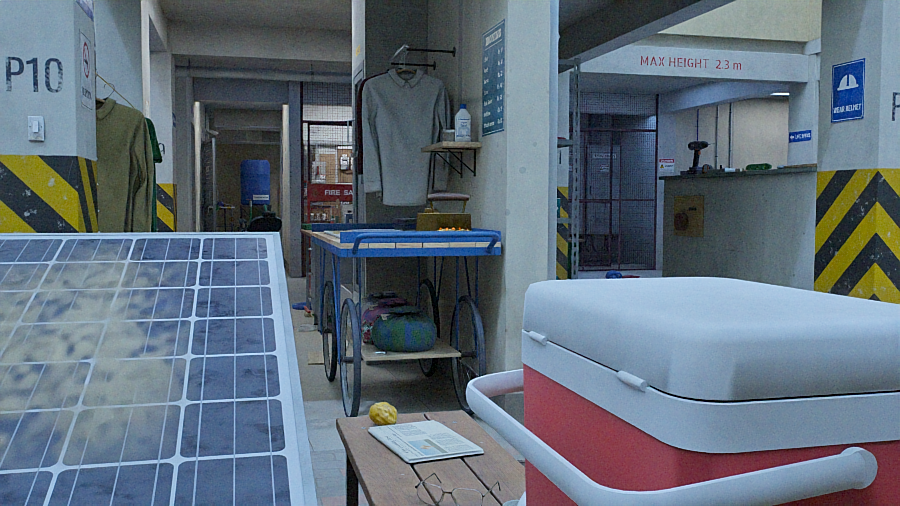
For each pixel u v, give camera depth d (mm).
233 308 1639
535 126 3750
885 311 648
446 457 1858
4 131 3110
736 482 555
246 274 1808
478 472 1775
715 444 565
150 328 1530
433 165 4630
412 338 3906
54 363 1381
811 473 568
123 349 1445
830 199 4390
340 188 10009
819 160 4470
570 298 770
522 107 3729
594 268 12634
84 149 3328
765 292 785
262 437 1224
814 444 581
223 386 1354
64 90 3152
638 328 632
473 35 4229
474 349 4280
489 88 3966
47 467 1119
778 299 728
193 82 11143
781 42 9397
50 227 3167
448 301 4806
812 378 579
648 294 765
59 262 1794
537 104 3746
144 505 1061
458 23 4515
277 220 13682
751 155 13166
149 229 3817
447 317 4834
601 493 560
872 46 4087
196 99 11170
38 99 3132
